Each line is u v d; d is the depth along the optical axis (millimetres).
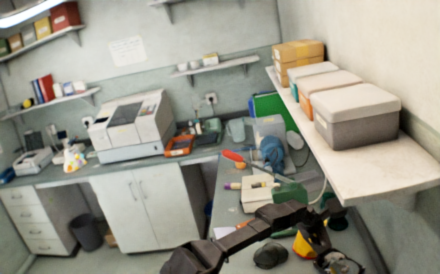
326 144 649
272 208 685
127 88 2531
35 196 2251
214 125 2184
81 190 2929
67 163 2182
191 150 2112
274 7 2237
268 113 1957
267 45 2349
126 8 2276
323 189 1275
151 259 2416
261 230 620
